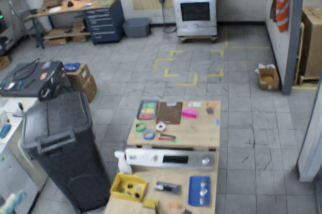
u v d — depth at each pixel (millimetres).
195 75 4662
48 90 3352
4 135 2770
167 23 6174
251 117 3752
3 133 2797
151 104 2840
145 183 2130
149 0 5864
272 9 3756
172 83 4583
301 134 3380
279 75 4250
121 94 4551
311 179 2830
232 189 2968
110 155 3596
